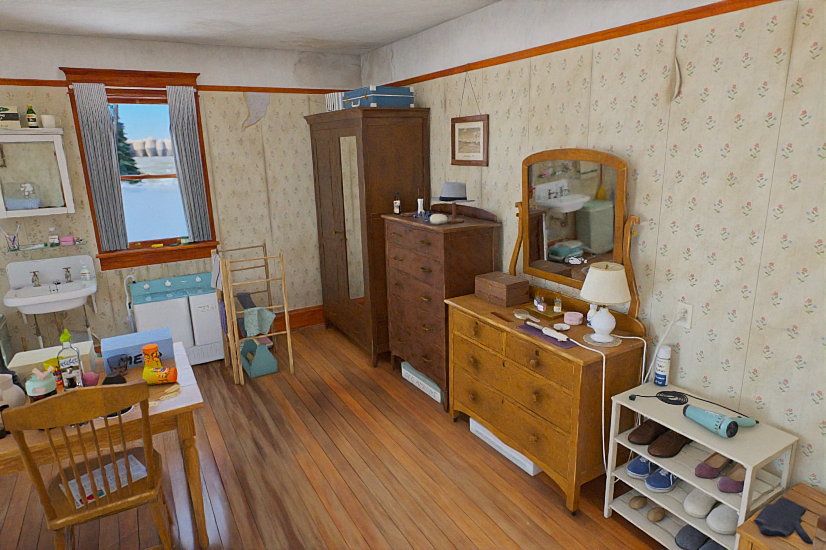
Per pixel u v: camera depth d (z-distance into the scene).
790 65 1.834
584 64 2.612
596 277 2.302
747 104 1.976
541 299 2.806
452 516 2.469
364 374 4.022
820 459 1.936
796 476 2.019
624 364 2.407
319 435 3.189
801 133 1.835
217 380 3.981
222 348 4.310
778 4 1.839
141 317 3.936
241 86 4.327
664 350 2.326
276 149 4.605
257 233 4.669
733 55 1.993
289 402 3.610
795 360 1.961
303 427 3.284
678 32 2.168
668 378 2.454
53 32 3.609
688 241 2.265
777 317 1.994
